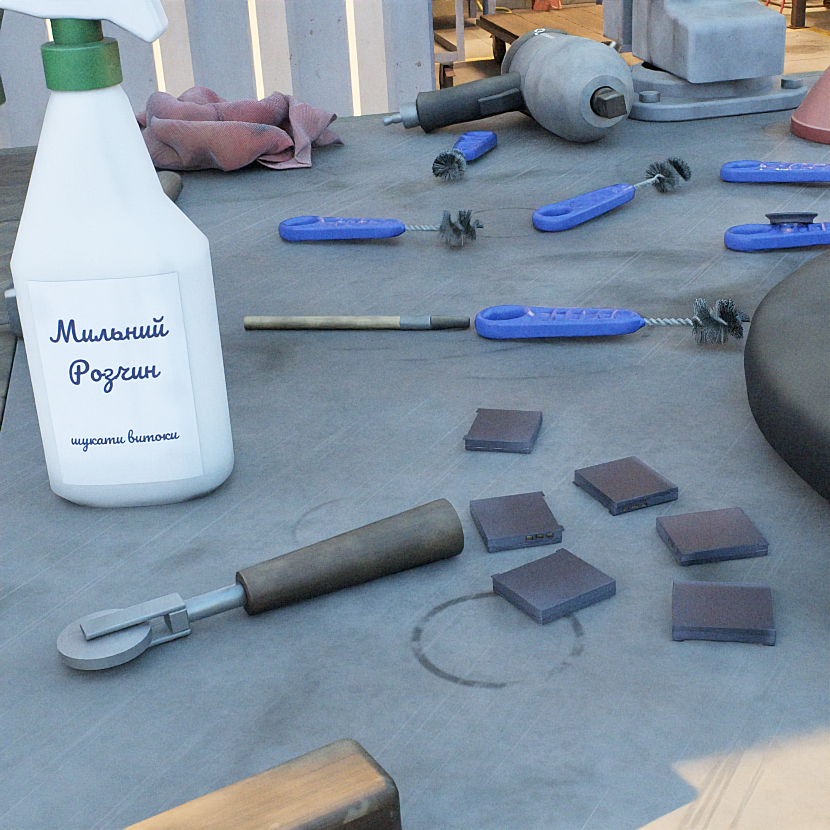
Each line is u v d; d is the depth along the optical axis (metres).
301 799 0.422
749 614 0.556
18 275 0.641
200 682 0.545
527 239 1.067
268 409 0.790
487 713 0.516
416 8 2.882
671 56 1.421
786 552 0.613
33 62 2.776
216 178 1.300
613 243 1.045
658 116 1.411
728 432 0.729
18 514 0.687
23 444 0.764
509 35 5.597
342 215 1.159
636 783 0.476
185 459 0.673
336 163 1.329
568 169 1.259
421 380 0.818
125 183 0.627
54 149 0.621
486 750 0.496
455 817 0.465
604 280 0.967
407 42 2.906
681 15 1.396
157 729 0.519
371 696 0.530
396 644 0.562
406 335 0.889
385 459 0.722
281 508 0.677
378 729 0.511
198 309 0.651
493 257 1.030
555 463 0.706
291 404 0.795
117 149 0.623
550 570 0.595
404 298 0.955
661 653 0.546
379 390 0.807
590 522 0.647
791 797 0.465
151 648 0.569
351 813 0.421
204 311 0.656
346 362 0.851
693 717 0.508
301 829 0.413
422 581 0.606
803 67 5.581
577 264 1.004
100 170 0.622
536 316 0.872
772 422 0.664
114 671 0.555
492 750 0.496
